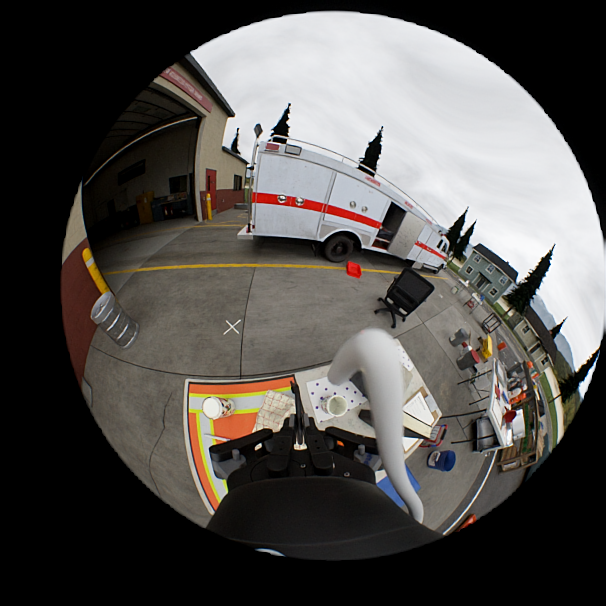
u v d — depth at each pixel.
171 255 1.333
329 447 0.056
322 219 2.026
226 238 2.439
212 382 0.266
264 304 1.458
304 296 1.795
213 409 0.157
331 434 0.063
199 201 2.472
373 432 0.291
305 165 1.301
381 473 0.140
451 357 1.545
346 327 1.581
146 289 0.663
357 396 0.411
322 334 1.401
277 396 0.323
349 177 1.617
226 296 1.317
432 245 3.706
